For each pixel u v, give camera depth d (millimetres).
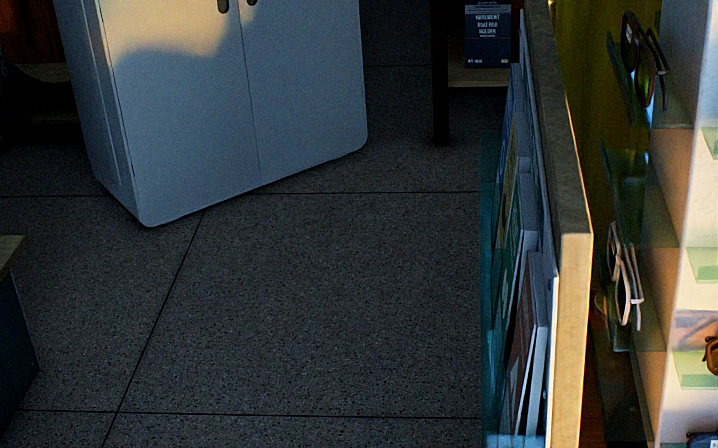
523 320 786
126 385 2350
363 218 2934
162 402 2291
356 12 3055
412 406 2230
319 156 3198
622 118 1613
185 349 2455
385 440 2143
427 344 2415
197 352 2442
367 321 2508
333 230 2887
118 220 3013
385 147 3312
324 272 2706
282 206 3023
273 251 2811
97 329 2547
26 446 2190
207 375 2365
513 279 855
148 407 2279
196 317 2566
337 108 3161
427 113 3516
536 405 753
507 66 3263
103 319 2583
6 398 2242
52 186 3227
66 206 3107
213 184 3002
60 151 3444
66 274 2775
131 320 2572
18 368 2305
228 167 3009
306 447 2139
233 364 2394
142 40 2674
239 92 2923
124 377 2376
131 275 2751
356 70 3143
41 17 3260
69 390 2346
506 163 1088
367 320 2511
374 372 2338
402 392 2272
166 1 2668
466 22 3201
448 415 2197
